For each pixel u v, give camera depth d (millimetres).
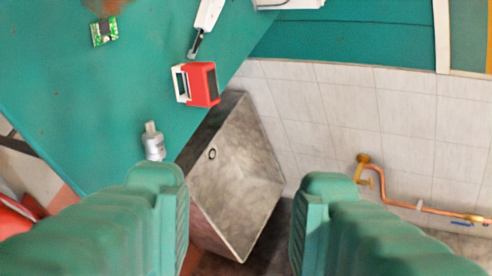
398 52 999
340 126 1364
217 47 608
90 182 437
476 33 829
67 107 396
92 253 77
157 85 512
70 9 375
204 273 1781
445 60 924
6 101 328
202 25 545
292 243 172
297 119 1451
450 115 1069
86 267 71
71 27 382
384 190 1451
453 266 75
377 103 1193
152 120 494
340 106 1288
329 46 1108
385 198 1492
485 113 987
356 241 110
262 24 709
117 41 441
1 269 55
